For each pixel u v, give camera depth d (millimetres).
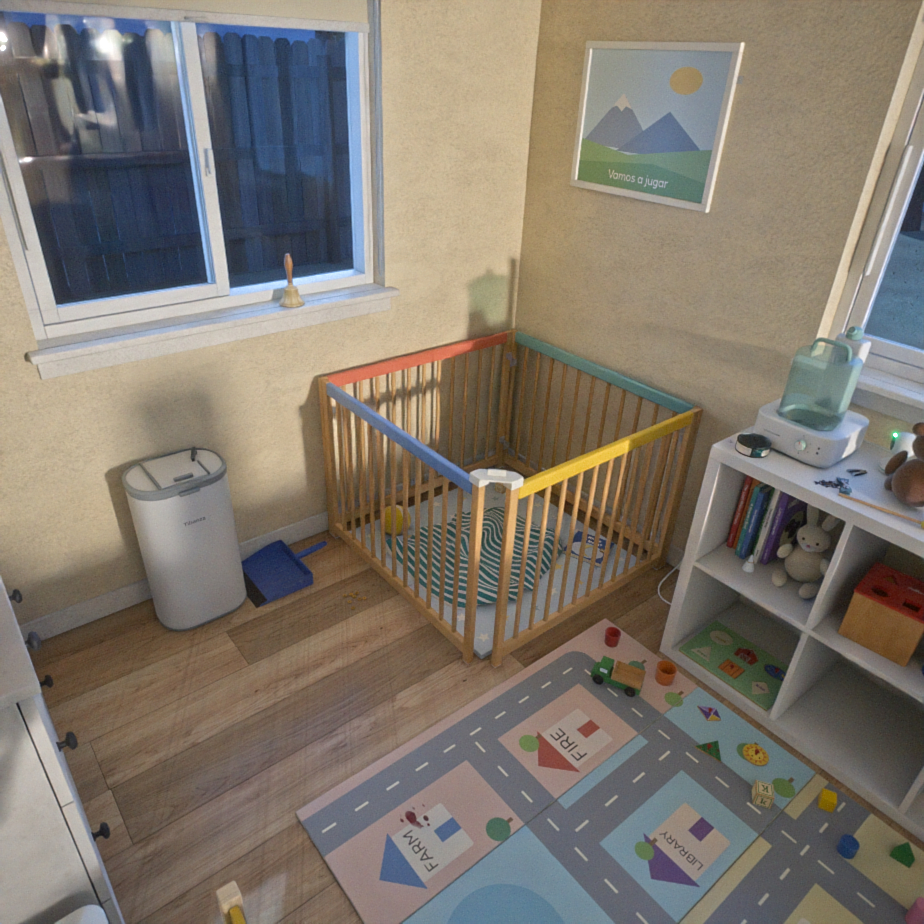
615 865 1621
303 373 2379
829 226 1846
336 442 2596
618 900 1553
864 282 1890
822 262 1886
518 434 3051
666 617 2371
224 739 1891
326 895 1550
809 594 1868
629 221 2331
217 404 2226
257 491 2465
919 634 1630
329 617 2314
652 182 2211
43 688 2018
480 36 2262
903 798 1769
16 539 2008
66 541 2104
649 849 1657
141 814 1698
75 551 2135
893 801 1760
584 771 1833
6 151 1681
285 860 1614
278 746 1878
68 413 1951
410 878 1579
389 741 1904
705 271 2166
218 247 2096
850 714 1995
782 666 2132
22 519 1995
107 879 1333
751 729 1969
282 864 1606
